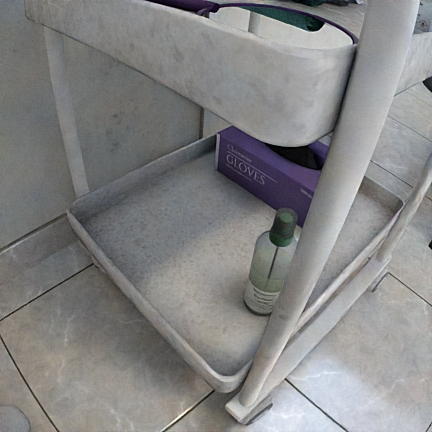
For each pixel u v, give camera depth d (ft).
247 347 1.371
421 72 0.716
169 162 2.004
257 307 1.422
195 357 1.209
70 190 2.129
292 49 0.402
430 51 0.690
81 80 1.751
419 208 2.881
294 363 1.567
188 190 1.967
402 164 3.316
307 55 0.401
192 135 2.646
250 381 1.214
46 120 1.739
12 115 1.574
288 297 0.801
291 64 0.409
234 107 0.502
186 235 1.745
